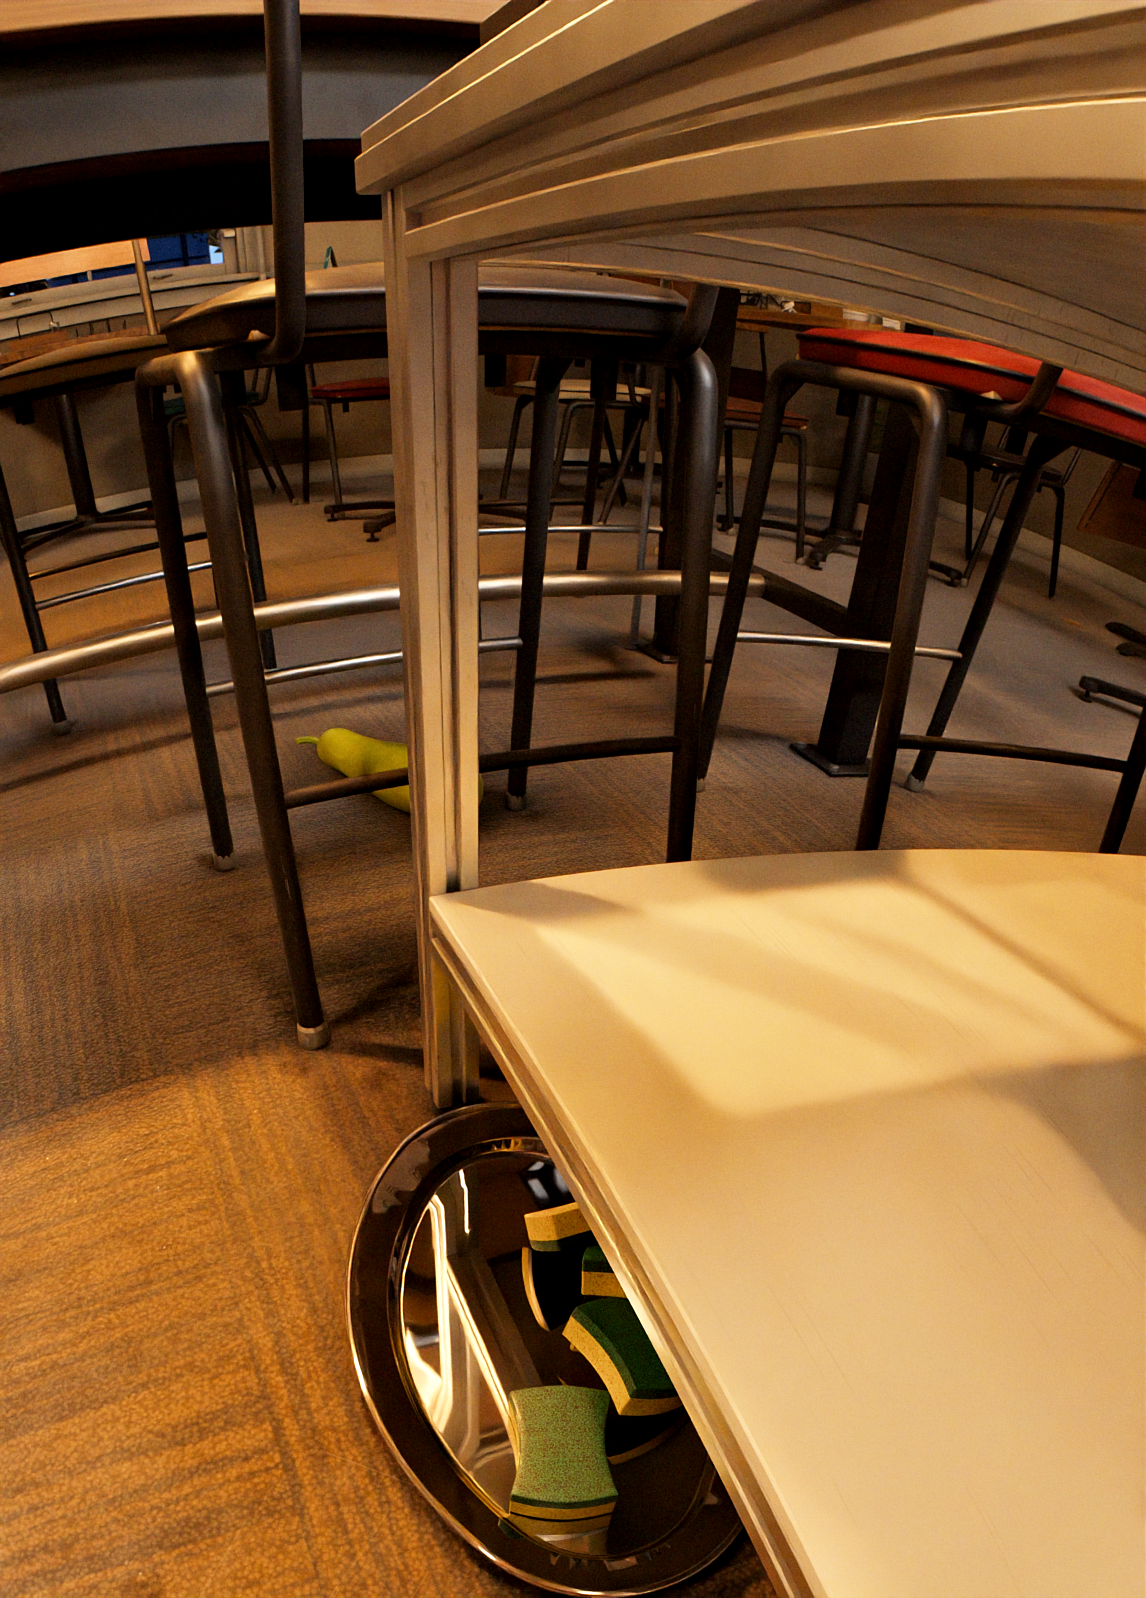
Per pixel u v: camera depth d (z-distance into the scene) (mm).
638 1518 645
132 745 1247
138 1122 820
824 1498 397
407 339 272
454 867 593
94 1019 894
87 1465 665
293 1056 855
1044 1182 484
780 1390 421
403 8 262
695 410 457
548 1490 623
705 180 111
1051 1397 420
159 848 1063
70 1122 824
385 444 2636
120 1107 830
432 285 252
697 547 557
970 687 1483
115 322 1884
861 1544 388
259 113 327
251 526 1107
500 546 1930
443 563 397
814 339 532
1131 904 649
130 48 263
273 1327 715
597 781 1134
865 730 1136
